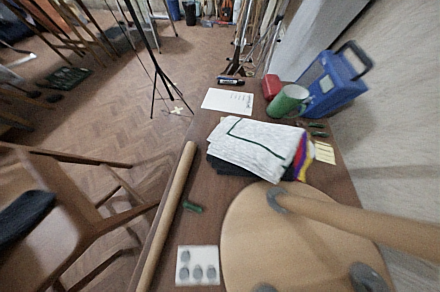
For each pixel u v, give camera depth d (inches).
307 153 9.25
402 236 2.83
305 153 9.29
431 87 7.70
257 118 13.57
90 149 29.25
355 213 3.85
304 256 7.02
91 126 33.00
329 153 11.24
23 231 6.87
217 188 9.64
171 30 70.96
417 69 8.43
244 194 8.88
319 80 11.66
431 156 7.20
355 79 9.16
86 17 78.01
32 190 8.08
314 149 10.48
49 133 31.77
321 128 12.82
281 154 8.42
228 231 7.64
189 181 9.93
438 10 8.04
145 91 40.99
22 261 6.45
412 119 8.20
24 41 62.76
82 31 70.18
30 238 6.96
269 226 7.77
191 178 10.05
